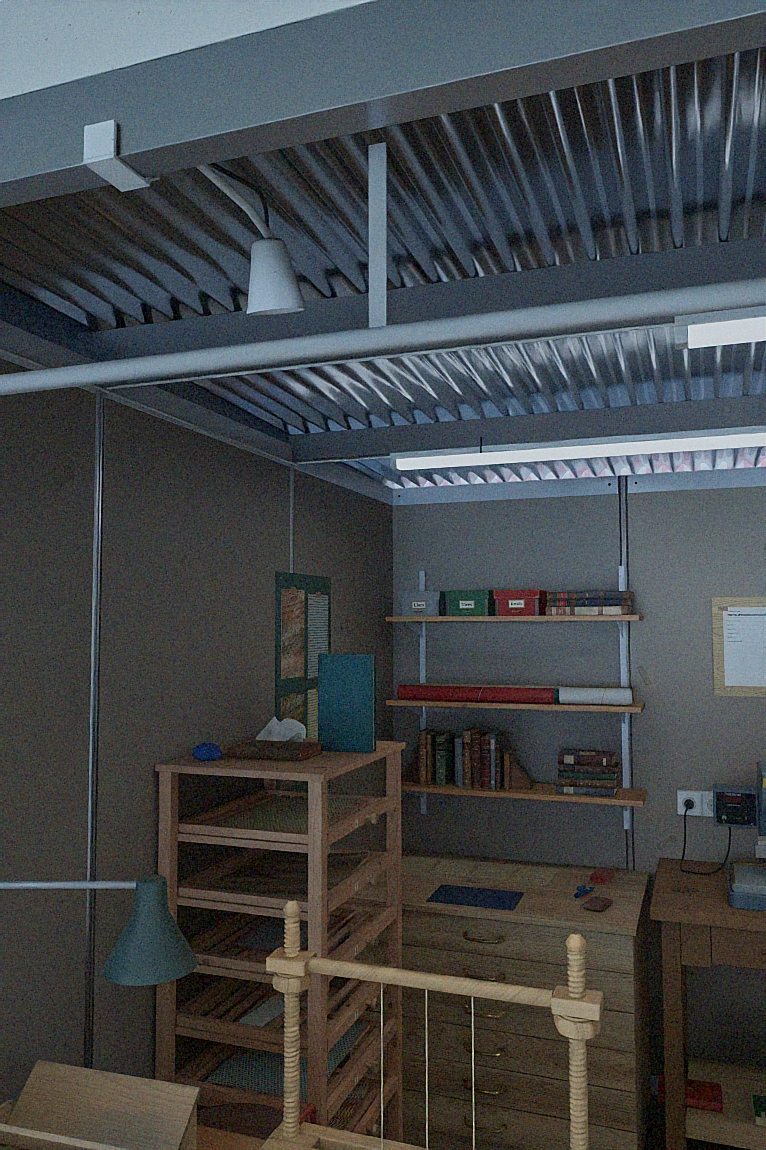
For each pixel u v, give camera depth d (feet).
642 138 4.240
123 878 6.653
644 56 2.064
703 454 10.908
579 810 11.501
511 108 3.951
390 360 7.481
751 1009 10.658
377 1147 4.614
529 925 9.470
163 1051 6.882
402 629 12.498
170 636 7.318
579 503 11.740
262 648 8.834
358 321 5.813
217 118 2.388
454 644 12.220
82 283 5.746
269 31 2.348
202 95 2.410
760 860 9.389
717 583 11.082
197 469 7.775
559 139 4.066
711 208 4.803
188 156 2.500
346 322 5.842
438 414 8.968
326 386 8.120
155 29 2.478
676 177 4.384
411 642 12.440
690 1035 10.876
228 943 7.292
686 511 11.263
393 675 12.503
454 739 12.139
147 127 2.468
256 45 2.359
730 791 9.969
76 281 5.702
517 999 4.309
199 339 6.234
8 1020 5.535
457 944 9.729
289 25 2.327
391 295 5.742
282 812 7.641
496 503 12.134
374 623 11.849
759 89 3.869
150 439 7.121
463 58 2.150
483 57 2.133
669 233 5.027
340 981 7.724
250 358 2.506
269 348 2.477
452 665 12.212
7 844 5.564
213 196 4.798
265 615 8.912
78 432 6.298
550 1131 9.266
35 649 5.839
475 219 5.028
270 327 6.040
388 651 12.345
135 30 2.503
